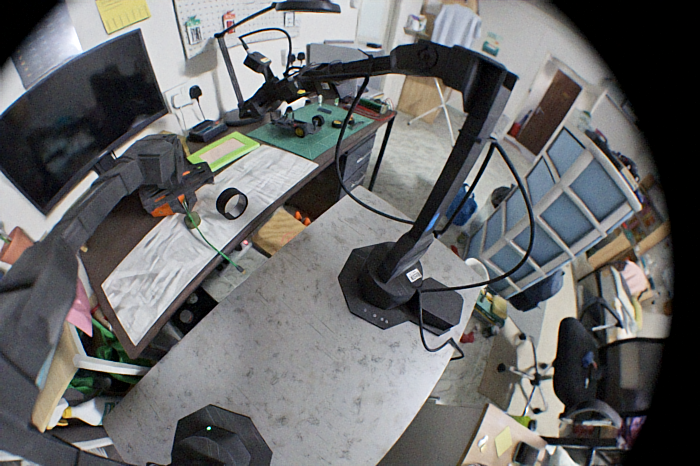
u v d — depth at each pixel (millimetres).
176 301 385
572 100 1176
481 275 1036
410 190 1602
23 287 63
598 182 290
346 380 387
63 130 241
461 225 1432
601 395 329
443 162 1870
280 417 353
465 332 1085
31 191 236
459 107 2723
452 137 2048
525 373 820
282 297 460
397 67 141
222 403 359
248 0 383
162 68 419
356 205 584
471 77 97
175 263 421
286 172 550
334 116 729
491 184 1797
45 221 367
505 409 838
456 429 480
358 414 356
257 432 331
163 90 484
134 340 343
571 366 472
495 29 1109
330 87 281
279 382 383
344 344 418
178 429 319
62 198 395
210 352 403
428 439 565
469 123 139
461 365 998
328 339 423
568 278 1275
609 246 1012
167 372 377
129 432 305
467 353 1028
